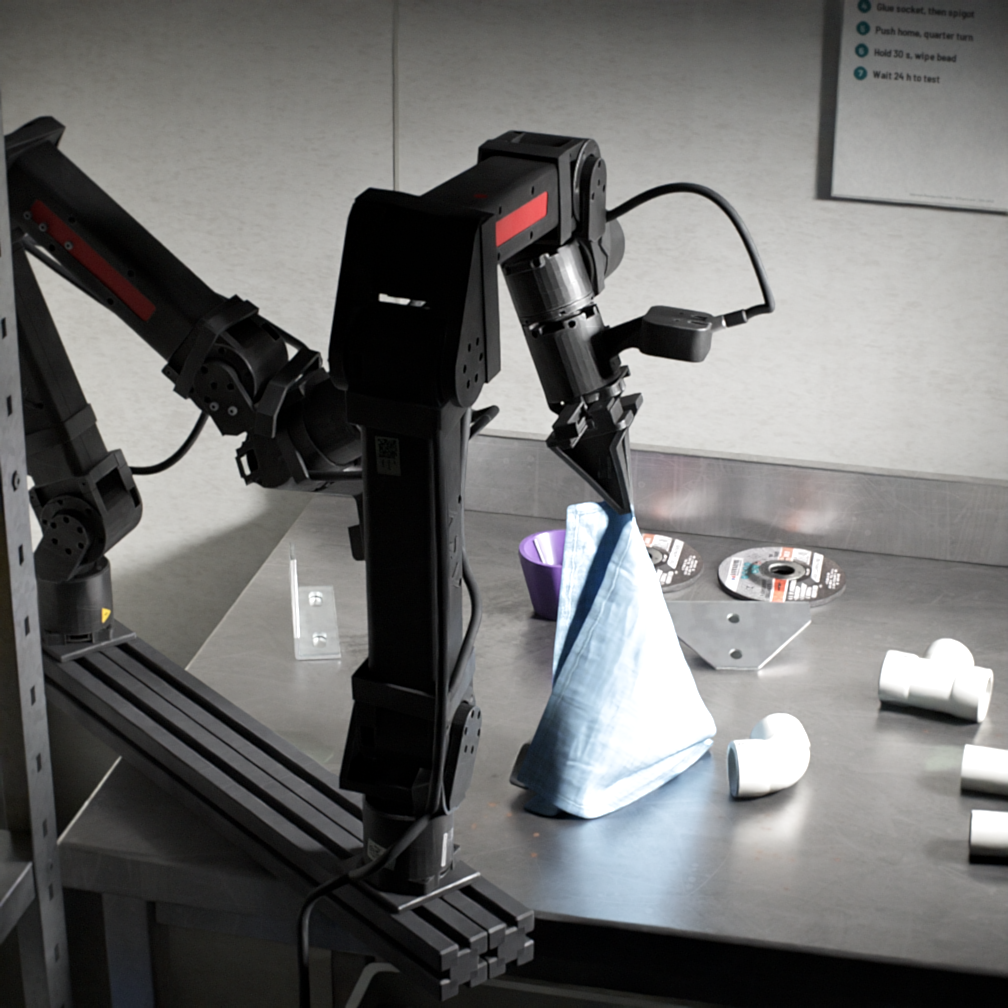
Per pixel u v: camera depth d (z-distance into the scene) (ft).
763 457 7.167
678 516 7.268
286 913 5.570
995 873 5.565
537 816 5.791
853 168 6.765
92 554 6.101
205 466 7.657
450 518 4.968
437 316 4.722
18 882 5.027
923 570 7.068
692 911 5.419
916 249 6.842
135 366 7.571
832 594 6.871
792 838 5.707
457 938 5.111
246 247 7.320
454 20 6.885
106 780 5.916
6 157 5.687
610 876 5.551
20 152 5.738
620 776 5.820
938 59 6.584
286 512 7.655
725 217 6.936
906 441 7.081
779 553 7.119
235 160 7.214
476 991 7.648
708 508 7.235
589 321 5.526
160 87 7.174
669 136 6.877
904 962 5.245
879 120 6.692
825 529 7.174
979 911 5.419
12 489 4.780
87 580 6.182
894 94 6.653
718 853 5.644
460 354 4.720
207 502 7.708
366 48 6.979
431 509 4.885
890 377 7.014
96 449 6.122
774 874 5.562
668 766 6.003
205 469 7.661
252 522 7.699
